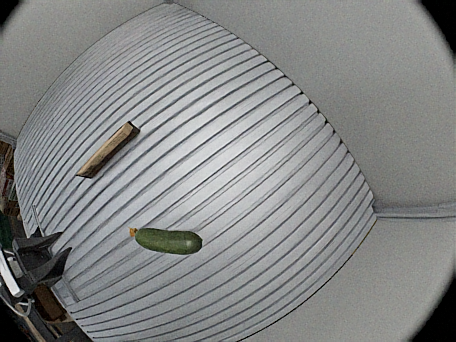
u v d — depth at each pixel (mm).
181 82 391
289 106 377
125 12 426
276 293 297
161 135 365
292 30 262
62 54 364
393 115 180
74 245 312
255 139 362
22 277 76
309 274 314
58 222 323
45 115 393
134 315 279
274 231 327
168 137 376
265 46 372
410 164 179
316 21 197
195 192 354
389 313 76
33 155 367
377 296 136
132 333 263
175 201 339
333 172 349
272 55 379
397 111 166
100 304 278
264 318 291
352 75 221
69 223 324
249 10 300
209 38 424
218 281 306
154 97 384
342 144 360
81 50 433
